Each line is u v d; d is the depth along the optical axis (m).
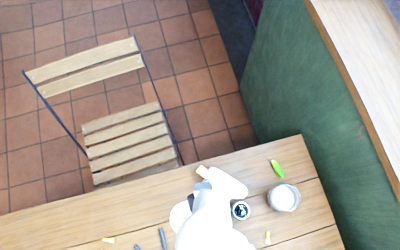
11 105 1.690
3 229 0.760
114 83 1.735
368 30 0.610
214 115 1.666
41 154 1.590
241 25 1.873
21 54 1.810
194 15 1.899
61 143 1.611
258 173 0.811
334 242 0.749
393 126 0.537
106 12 1.913
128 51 0.895
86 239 0.753
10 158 1.581
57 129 1.639
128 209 0.780
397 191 0.514
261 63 1.195
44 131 1.635
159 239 0.754
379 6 0.632
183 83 1.735
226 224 0.420
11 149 1.599
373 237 0.685
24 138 1.621
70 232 0.758
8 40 1.846
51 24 1.887
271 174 0.810
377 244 0.676
